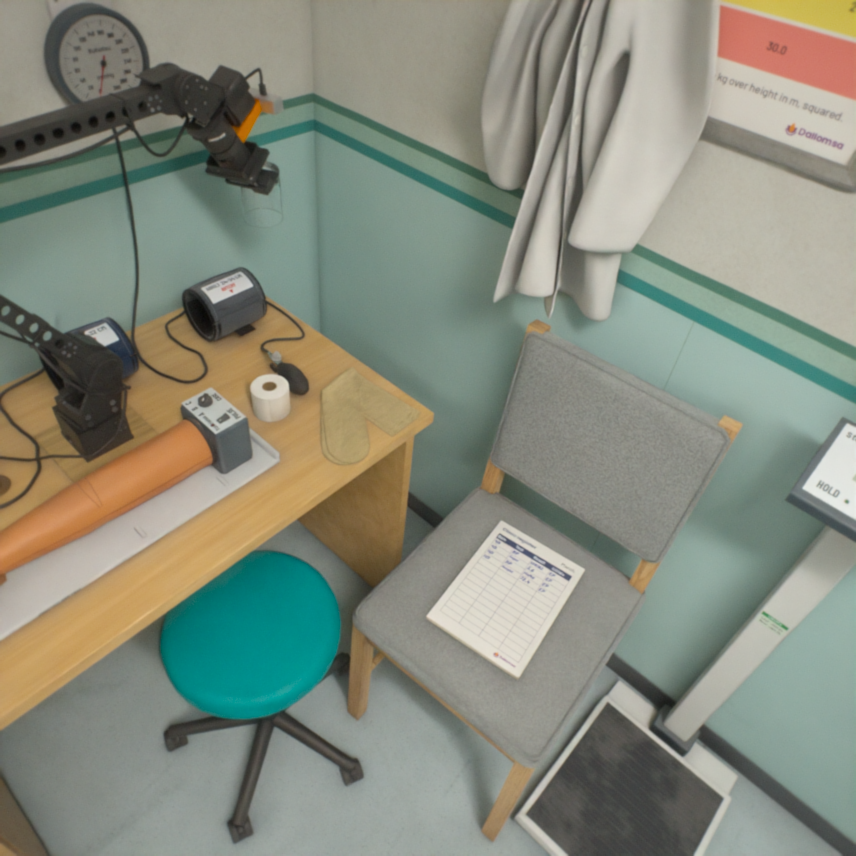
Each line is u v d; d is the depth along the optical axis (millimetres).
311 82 1478
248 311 1414
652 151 972
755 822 1543
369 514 1665
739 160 958
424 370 1713
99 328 1248
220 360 1397
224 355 1409
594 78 923
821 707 1348
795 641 1312
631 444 1233
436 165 1354
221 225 1502
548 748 1160
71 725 1557
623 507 1309
